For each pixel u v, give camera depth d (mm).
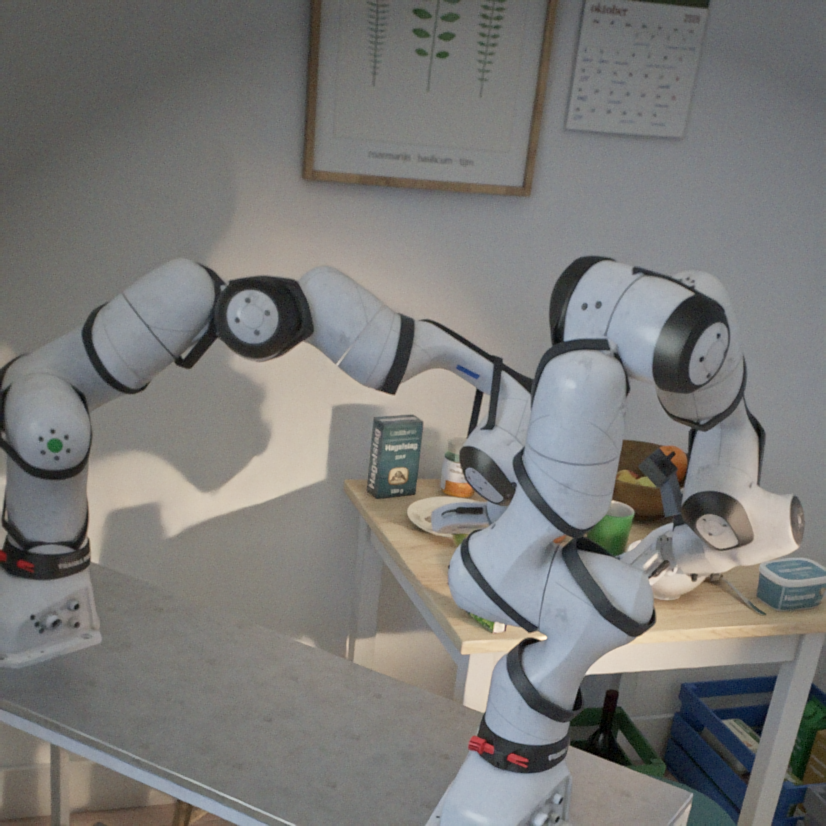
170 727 1968
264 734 1984
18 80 2282
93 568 2368
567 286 1599
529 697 1738
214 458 2691
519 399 2082
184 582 2799
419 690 2154
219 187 2456
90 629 2160
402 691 2144
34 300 2444
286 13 2364
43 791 2913
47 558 2069
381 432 2644
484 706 2347
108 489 2651
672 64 2622
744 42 2659
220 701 2047
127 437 2614
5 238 2383
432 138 2533
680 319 1522
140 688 2050
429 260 2646
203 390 2619
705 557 1995
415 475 2727
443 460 2756
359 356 2003
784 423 3114
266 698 2072
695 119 2696
